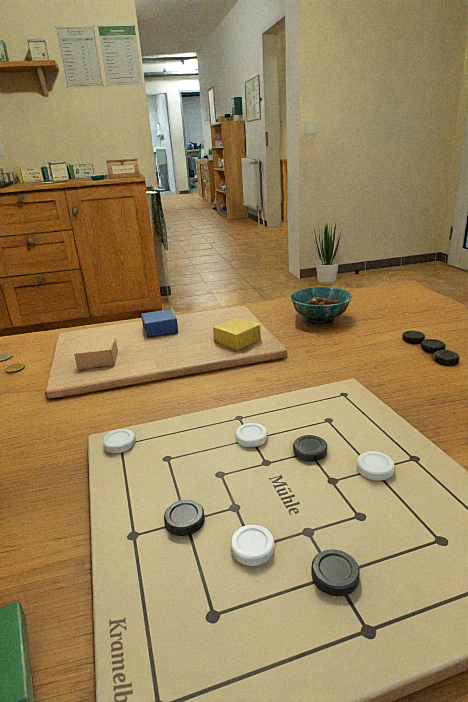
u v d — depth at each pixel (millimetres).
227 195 6350
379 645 236
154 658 237
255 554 283
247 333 585
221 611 258
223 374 549
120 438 407
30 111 2741
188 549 299
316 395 467
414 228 3625
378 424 414
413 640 237
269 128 5258
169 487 355
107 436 410
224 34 6366
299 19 2873
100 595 272
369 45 3024
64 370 559
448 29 3098
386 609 253
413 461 365
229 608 260
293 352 593
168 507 324
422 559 281
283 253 4397
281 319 705
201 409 480
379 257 3655
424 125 3319
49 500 368
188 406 487
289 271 3775
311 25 2901
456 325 640
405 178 3444
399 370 530
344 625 246
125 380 533
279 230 5523
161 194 10747
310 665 229
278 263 4058
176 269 4089
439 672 224
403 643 236
